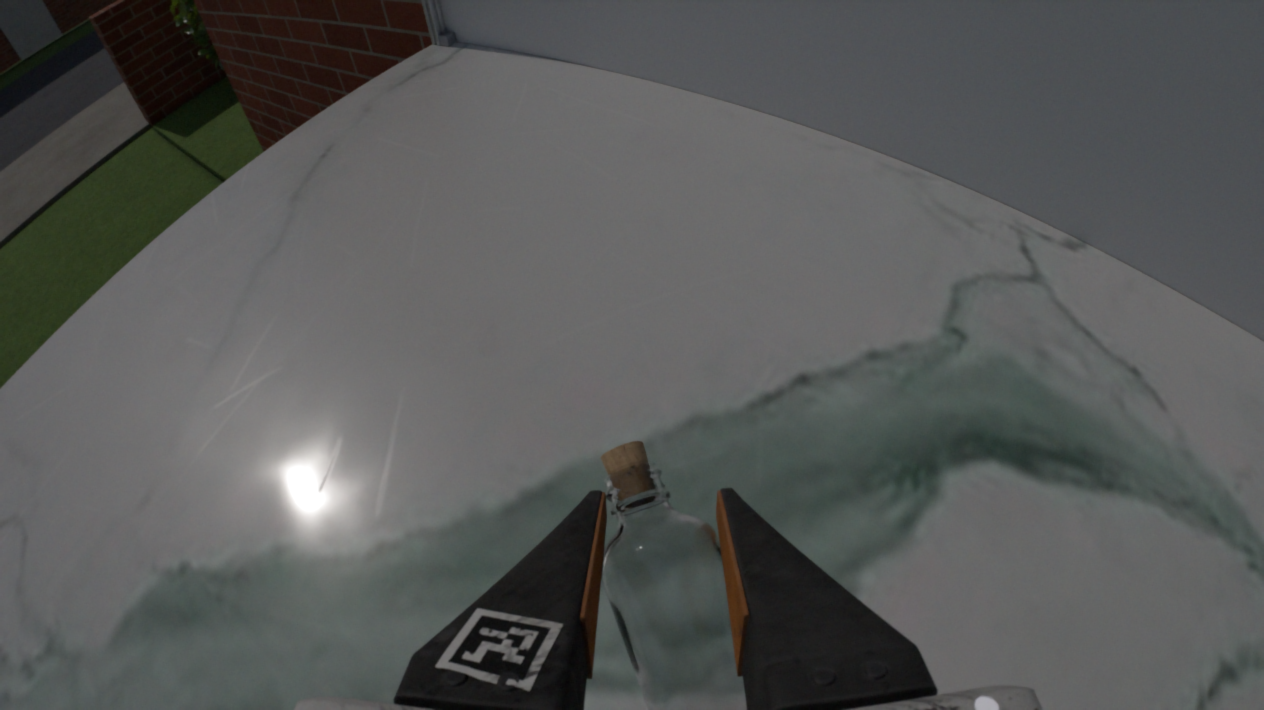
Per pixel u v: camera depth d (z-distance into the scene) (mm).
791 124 593
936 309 425
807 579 128
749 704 111
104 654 266
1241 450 320
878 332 414
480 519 339
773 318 426
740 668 124
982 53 419
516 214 514
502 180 548
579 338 422
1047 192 467
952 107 474
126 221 2129
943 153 514
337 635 291
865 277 449
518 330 430
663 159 556
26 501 335
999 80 426
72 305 1786
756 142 571
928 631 281
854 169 540
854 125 554
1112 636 258
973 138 482
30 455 365
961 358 395
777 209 503
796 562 135
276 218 544
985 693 79
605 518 177
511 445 370
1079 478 327
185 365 424
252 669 274
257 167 618
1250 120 292
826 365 398
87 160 2623
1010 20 382
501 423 381
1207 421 340
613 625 298
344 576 315
